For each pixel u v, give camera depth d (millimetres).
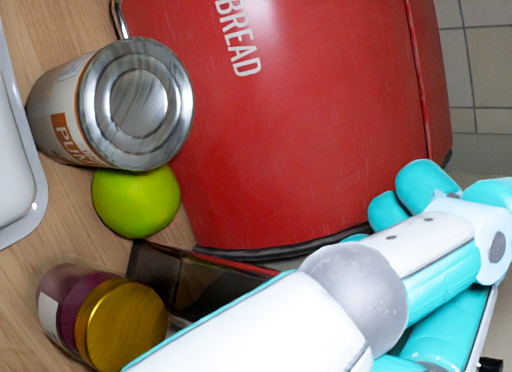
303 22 305
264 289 72
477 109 546
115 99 229
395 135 371
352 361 64
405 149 383
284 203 365
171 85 255
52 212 312
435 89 418
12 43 270
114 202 302
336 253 74
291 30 305
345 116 341
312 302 67
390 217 153
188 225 423
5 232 272
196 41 311
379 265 72
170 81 254
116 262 362
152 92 246
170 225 406
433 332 88
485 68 509
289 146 344
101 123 225
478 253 81
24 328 297
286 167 351
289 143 342
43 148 283
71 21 304
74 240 329
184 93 263
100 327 244
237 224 385
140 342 268
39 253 306
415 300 74
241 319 65
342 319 66
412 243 78
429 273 75
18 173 234
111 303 250
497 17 462
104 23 328
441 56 431
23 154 237
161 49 245
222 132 343
